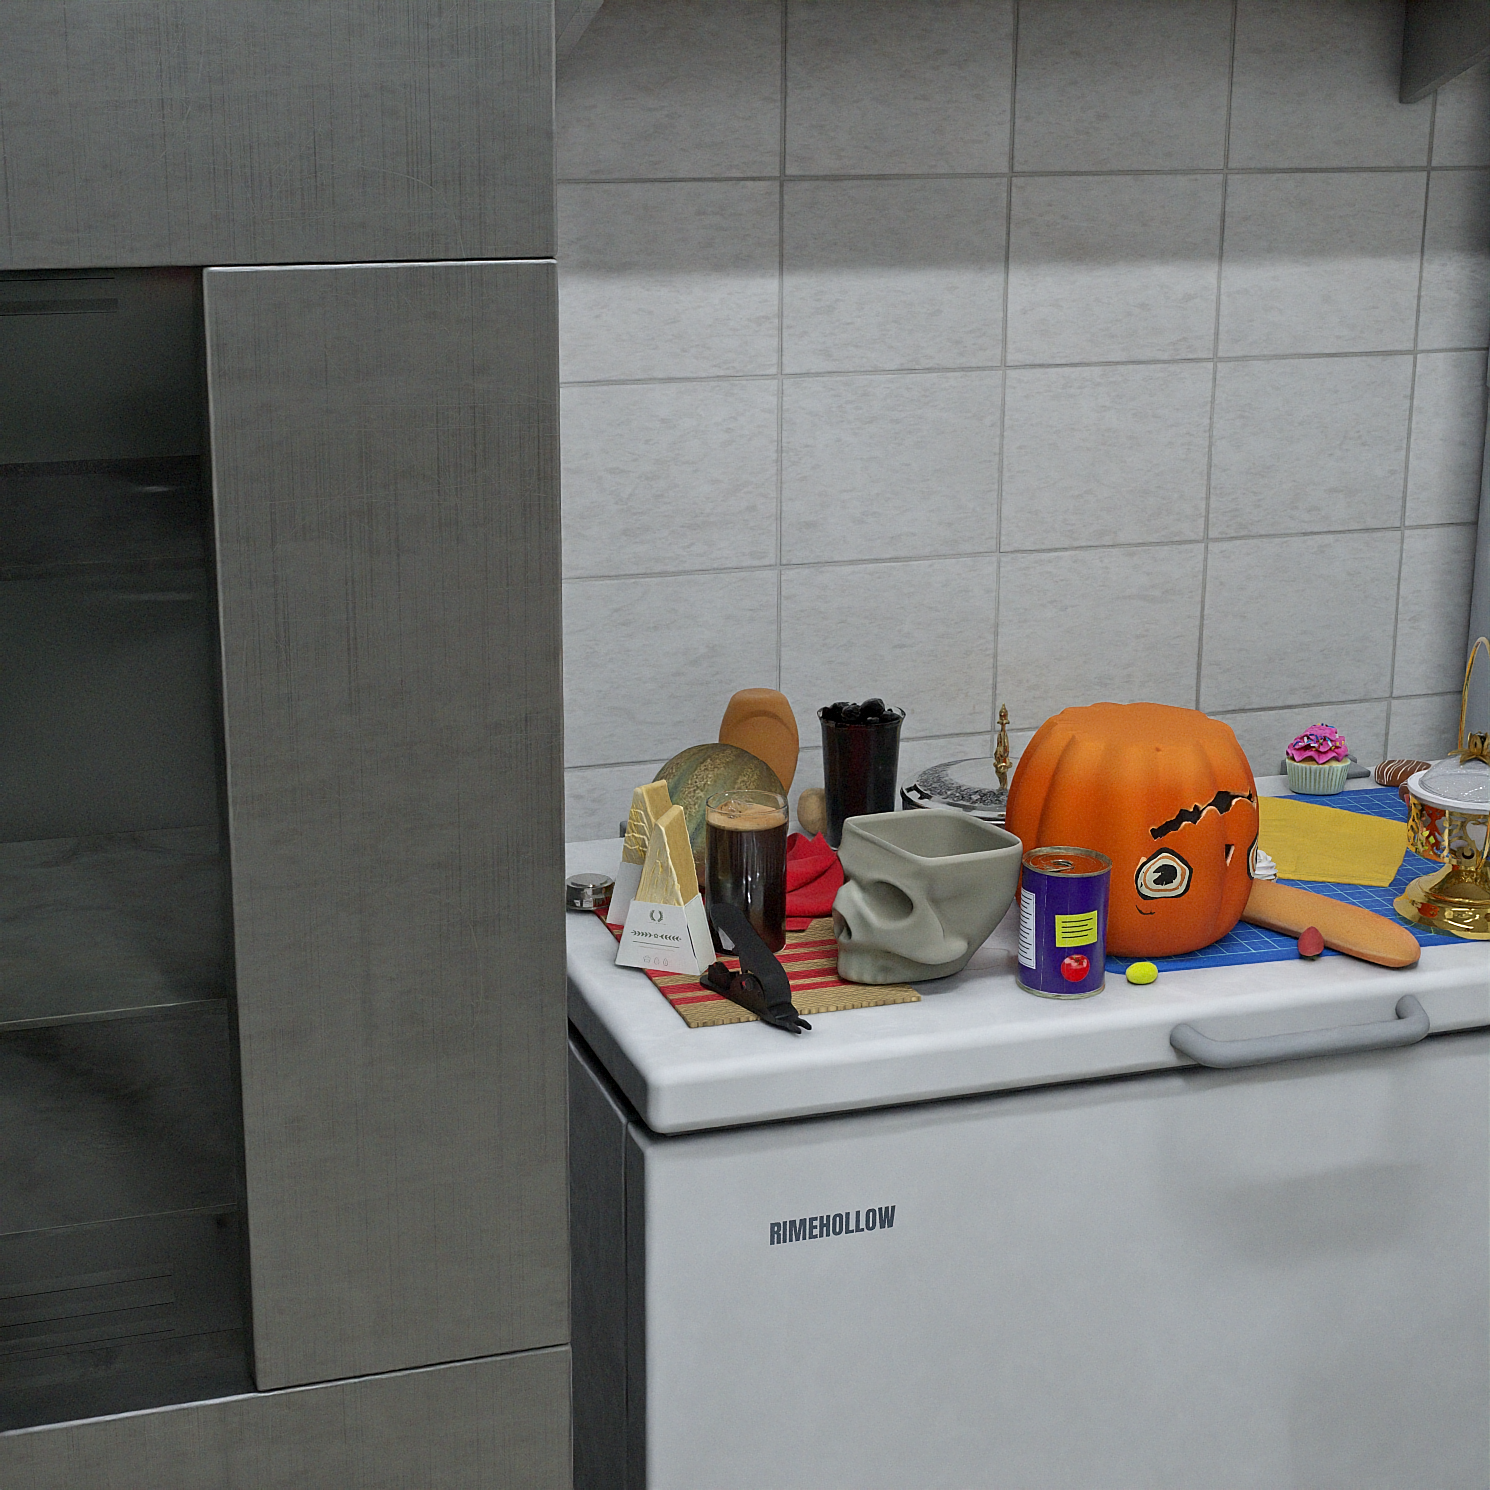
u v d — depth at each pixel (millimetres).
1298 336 2889
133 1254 2609
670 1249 2136
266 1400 1756
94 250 1530
